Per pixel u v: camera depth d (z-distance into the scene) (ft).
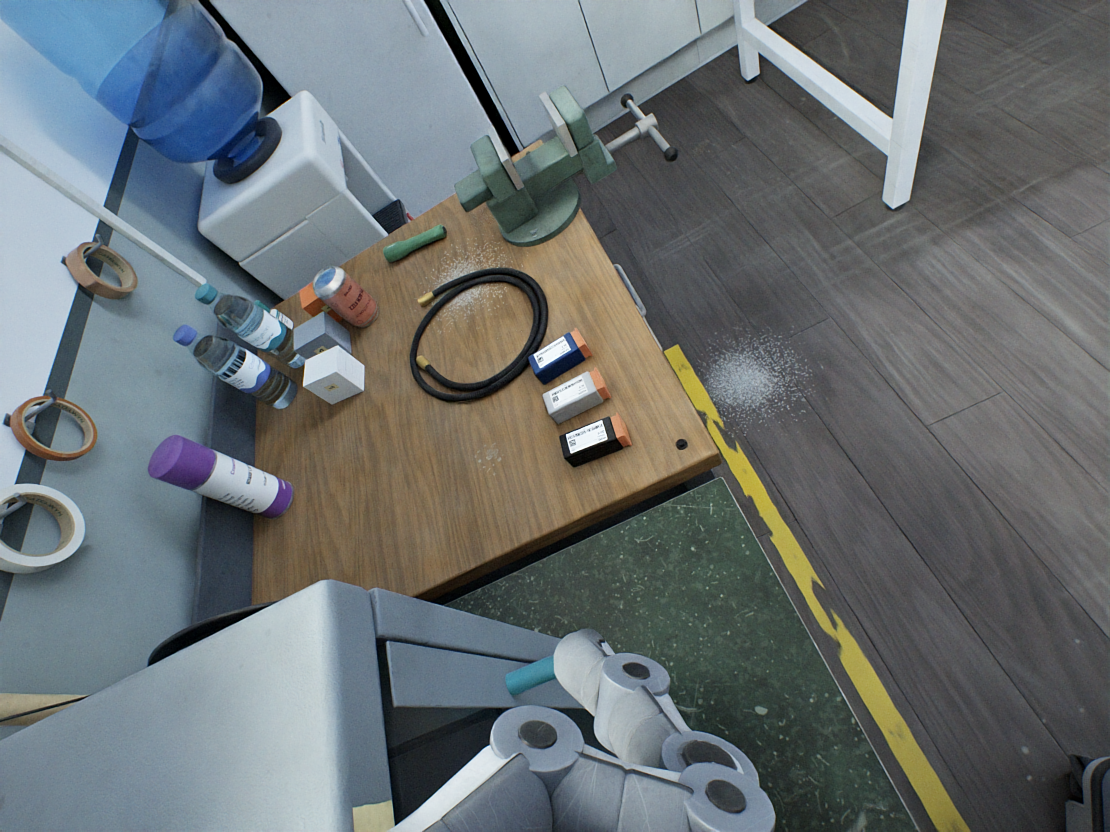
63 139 3.271
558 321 2.736
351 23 5.588
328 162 3.793
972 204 4.893
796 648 1.768
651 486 2.170
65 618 2.116
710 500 2.094
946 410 4.232
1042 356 4.130
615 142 2.949
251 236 3.938
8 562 1.955
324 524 2.765
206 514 2.728
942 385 4.323
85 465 2.467
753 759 1.684
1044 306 4.279
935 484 4.040
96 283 2.864
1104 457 3.708
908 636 3.706
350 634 0.692
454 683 0.843
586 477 2.280
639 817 0.295
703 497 2.110
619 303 2.627
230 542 2.779
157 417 2.941
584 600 2.119
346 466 2.887
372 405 3.018
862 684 3.689
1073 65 5.099
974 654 3.528
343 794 0.575
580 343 2.482
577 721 1.616
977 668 3.492
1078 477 3.717
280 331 3.235
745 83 6.797
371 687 0.682
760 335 5.165
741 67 6.685
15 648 1.935
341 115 6.232
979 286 4.548
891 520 4.052
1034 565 3.604
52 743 0.769
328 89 5.991
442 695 0.801
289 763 0.606
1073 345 4.079
